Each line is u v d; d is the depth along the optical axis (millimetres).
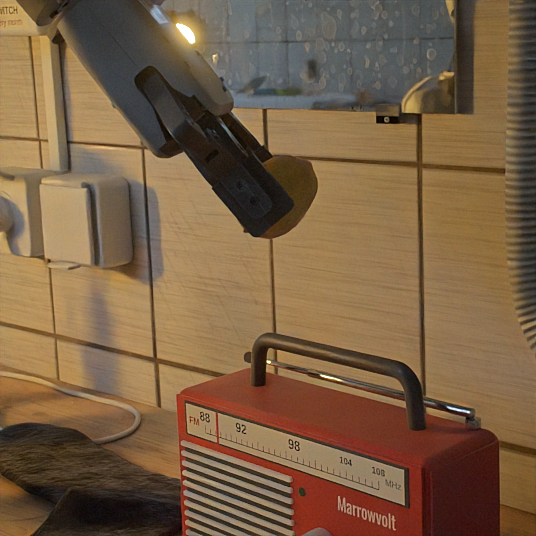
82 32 680
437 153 894
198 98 677
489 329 891
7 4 1111
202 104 694
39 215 1198
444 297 913
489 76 853
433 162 898
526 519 877
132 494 934
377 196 940
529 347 870
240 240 1051
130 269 1158
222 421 792
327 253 985
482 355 899
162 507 891
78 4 680
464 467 698
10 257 1290
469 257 891
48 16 723
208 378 1111
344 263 975
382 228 942
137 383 1182
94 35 678
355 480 713
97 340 1213
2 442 1059
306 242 999
